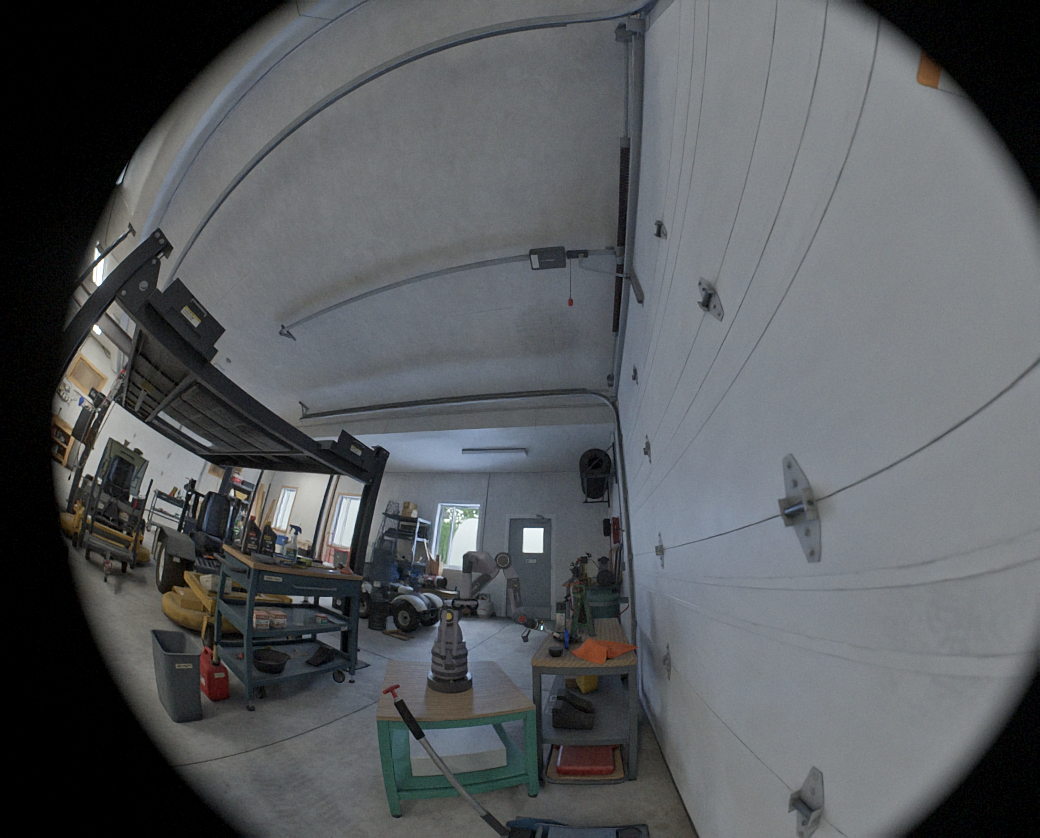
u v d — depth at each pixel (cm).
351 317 188.2
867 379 19.0
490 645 250.7
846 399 22.5
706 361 63.5
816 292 24.4
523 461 507.0
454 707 60.1
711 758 34.7
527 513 518.4
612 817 34.3
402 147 82.2
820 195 17.3
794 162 18.4
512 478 557.6
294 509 529.0
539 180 116.2
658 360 109.4
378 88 44.8
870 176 9.4
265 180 57.1
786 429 35.0
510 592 103.8
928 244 7.1
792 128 15.0
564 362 267.6
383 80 41.7
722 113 26.1
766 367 39.1
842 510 22.9
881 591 14.6
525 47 44.0
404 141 79.3
